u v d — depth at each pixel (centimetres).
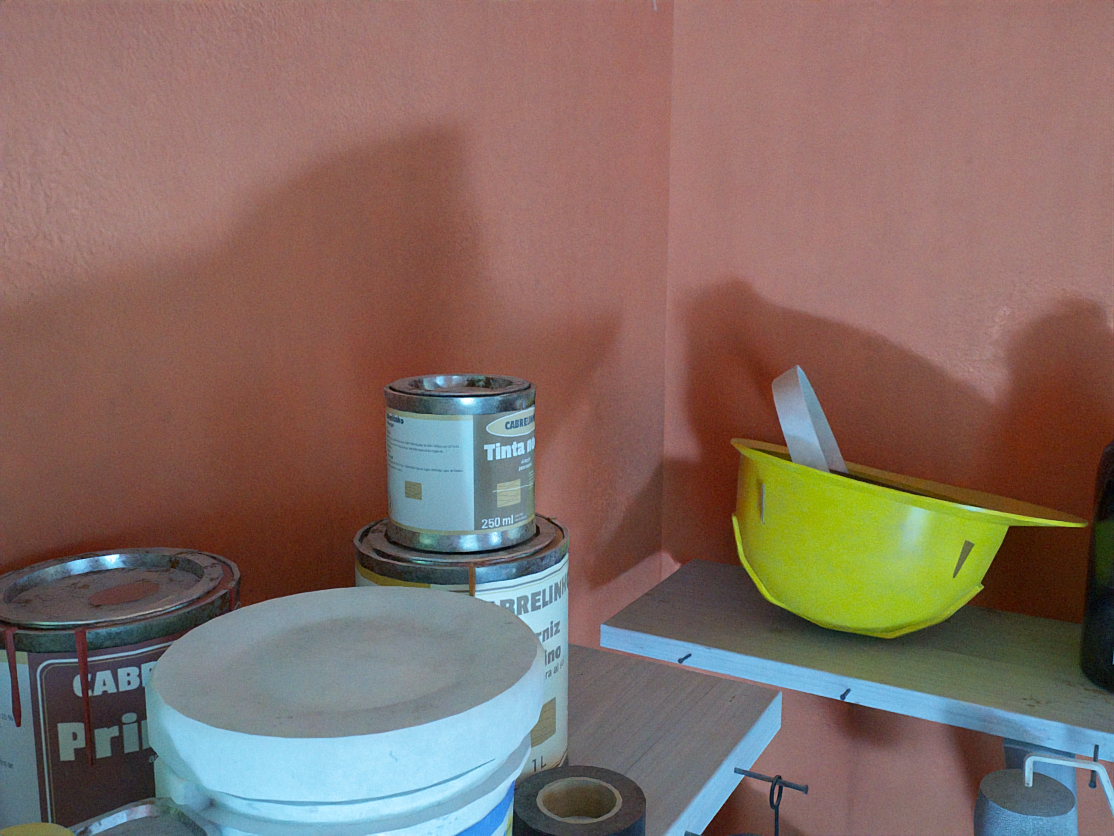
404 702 33.7
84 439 51.6
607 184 97.9
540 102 86.1
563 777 50.1
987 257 96.1
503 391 49.1
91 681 40.5
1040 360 95.3
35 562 49.9
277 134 60.9
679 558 116.5
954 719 81.1
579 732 58.5
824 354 104.9
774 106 103.6
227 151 57.8
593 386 99.1
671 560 117.0
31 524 49.5
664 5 105.2
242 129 58.6
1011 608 99.8
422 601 42.8
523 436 50.1
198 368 57.3
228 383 59.3
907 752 107.0
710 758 55.7
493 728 33.7
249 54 58.5
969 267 97.0
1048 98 91.8
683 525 115.6
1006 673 85.8
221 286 58.2
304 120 62.7
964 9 94.0
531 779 49.9
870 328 102.3
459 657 38.3
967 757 104.1
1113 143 89.9
